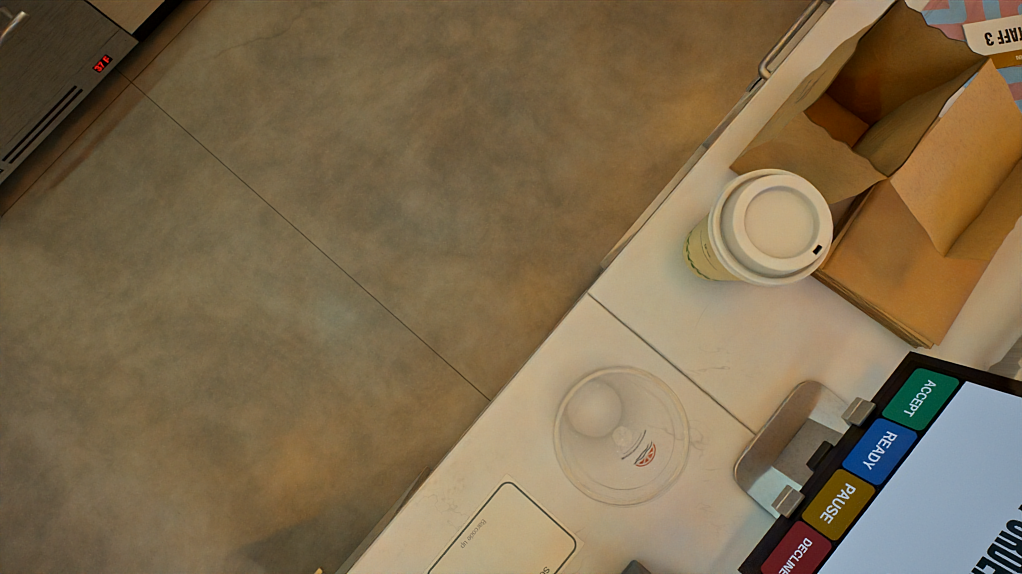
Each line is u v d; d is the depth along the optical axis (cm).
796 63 48.7
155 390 138.6
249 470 135.7
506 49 147.0
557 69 146.0
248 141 145.8
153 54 149.3
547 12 147.9
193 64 148.7
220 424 137.2
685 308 46.4
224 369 138.8
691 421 45.3
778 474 44.1
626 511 44.6
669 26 146.6
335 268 141.2
